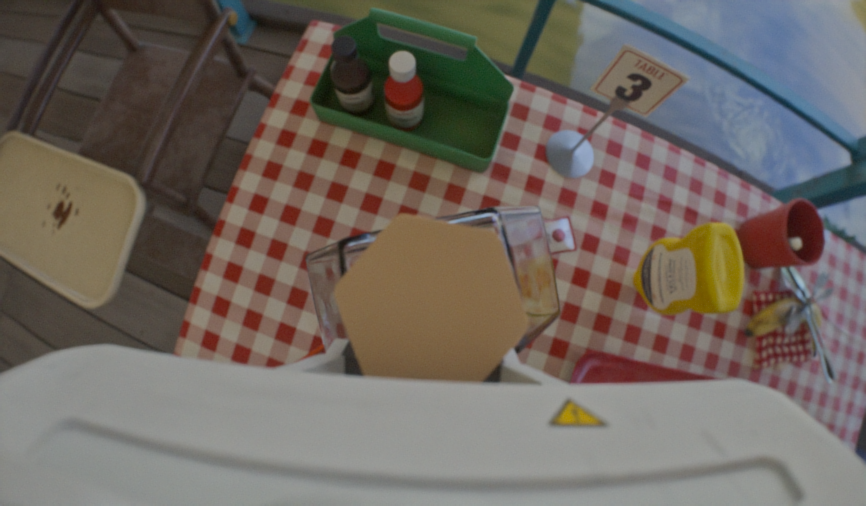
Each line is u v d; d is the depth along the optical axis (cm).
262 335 54.2
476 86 52.7
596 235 57.7
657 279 48.0
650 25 86.0
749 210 59.5
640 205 58.5
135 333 123.8
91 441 6.2
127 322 124.1
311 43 59.3
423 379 12.1
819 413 56.2
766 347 56.1
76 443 6.0
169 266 96.9
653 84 36.7
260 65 136.0
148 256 96.9
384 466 6.7
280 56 136.7
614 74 38.1
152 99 74.4
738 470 6.6
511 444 7.5
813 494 5.2
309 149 57.3
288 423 7.7
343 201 56.7
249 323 54.3
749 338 57.1
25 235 53.2
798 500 5.4
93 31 135.7
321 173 57.0
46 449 5.6
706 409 8.6
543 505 6.2
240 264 55.2
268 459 6.5
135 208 53.3
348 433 7.6
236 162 131.8
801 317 51.4
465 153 52.4
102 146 72.9
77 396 7.2
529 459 7.1
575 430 8.0
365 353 12.1
